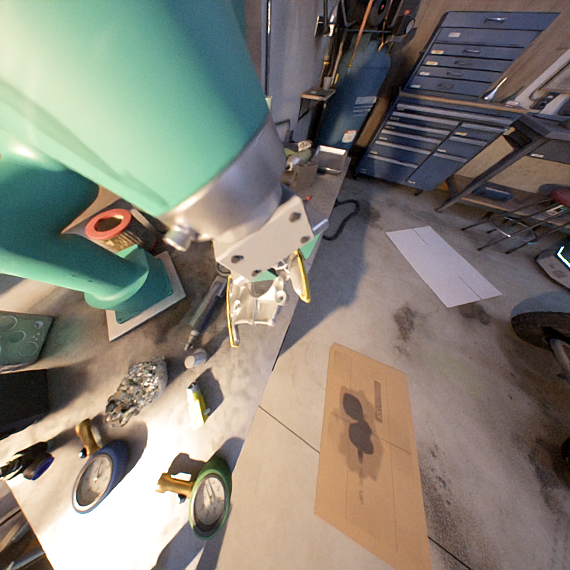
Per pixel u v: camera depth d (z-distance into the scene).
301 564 0.623
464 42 1.143
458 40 1.148
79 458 0.227
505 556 0.637
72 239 0.207
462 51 1.171
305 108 1.487
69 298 0.359
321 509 0.694
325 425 0.842
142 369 0.251
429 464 0.773
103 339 0.314
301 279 0.141
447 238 1.644
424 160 1.715
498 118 1.278
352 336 1.095
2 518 0.508
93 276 0.231
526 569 0.621
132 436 0.240
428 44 1.265
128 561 0.184
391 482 0.738
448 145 1.530
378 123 1.962
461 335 1.111
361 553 0.638
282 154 0.062
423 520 0.681
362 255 1.495
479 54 1.149
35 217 0.166
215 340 0.316
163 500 0.208
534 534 0.666
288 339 1.077
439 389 0.939
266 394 0.913
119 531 0.195
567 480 0.750
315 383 0.945
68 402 0.261
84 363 0.291
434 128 1.491
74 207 0.200
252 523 0.673
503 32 1.052
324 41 1.233
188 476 0.220
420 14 1.317
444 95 1.370
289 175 0.681
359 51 1.256
